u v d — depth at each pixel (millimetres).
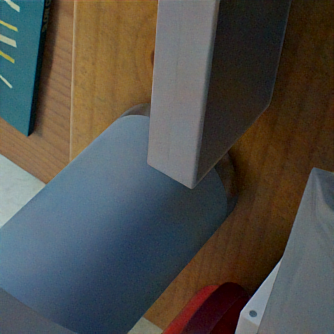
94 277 371
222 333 492
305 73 378
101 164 407
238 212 469
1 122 667
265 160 430
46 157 658
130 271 383
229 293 468
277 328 142
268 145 421
